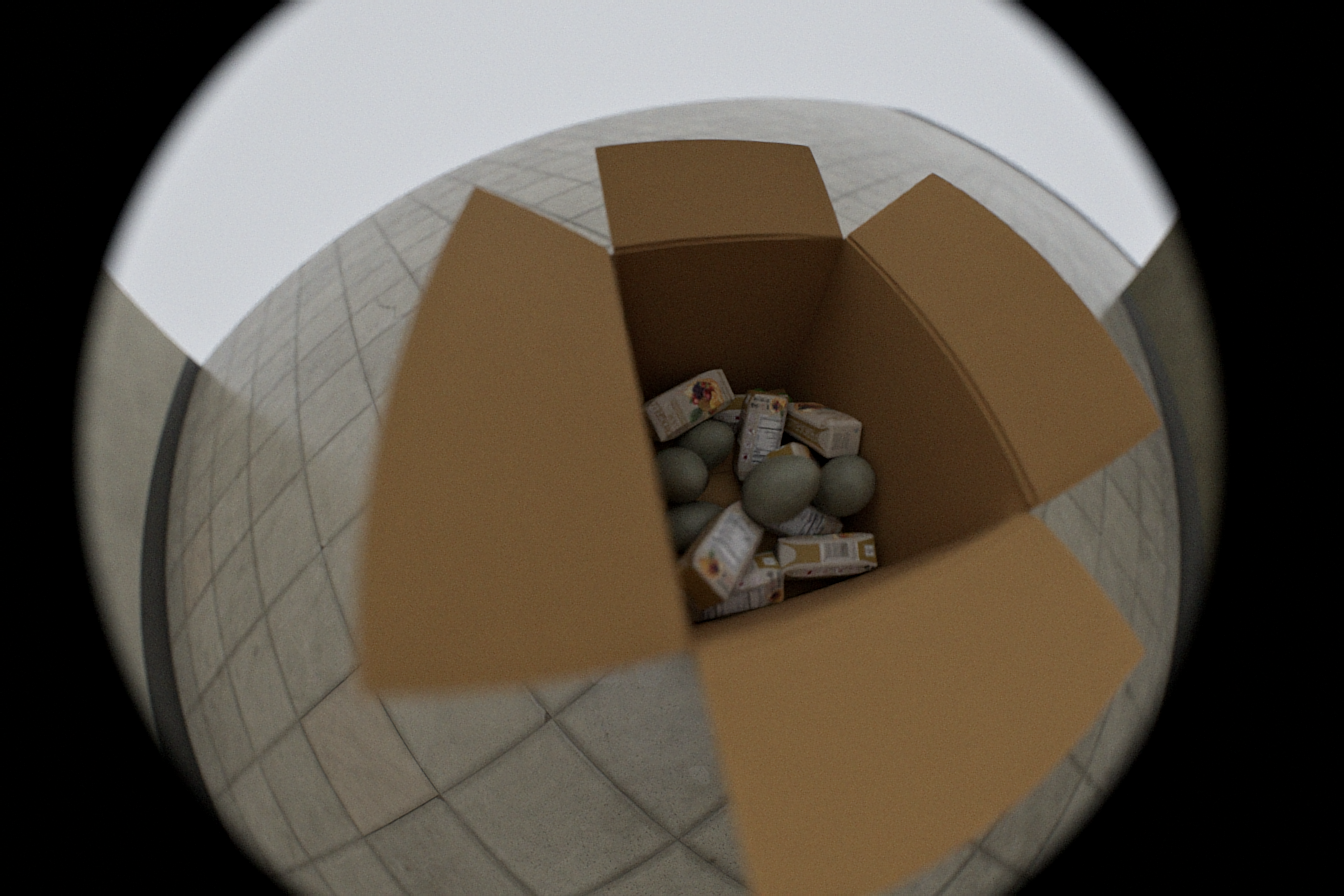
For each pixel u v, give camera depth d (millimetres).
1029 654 77
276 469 459
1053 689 60
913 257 206
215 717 205
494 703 301
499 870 192
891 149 1314
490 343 131
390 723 277
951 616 104
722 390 369
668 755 274
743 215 250
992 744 59
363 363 568
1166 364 401
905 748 72
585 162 1012
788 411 375
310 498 427
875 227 233
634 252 251
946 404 195
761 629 124
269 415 532
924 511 232
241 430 522
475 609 85
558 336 159
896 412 253
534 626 92
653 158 239
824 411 334
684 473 319
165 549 353
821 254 273
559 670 90
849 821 59
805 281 302
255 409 550
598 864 206
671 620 121
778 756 83
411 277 708
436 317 119
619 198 241
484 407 117
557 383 145
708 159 242
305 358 610
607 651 101
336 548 386
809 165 249
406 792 232
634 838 225
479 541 95
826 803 66
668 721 293
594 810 243
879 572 225
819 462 361
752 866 54
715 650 121
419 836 202
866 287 251
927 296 197
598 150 234
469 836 213
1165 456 340
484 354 127
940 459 209
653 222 246
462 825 220
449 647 75
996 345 157
